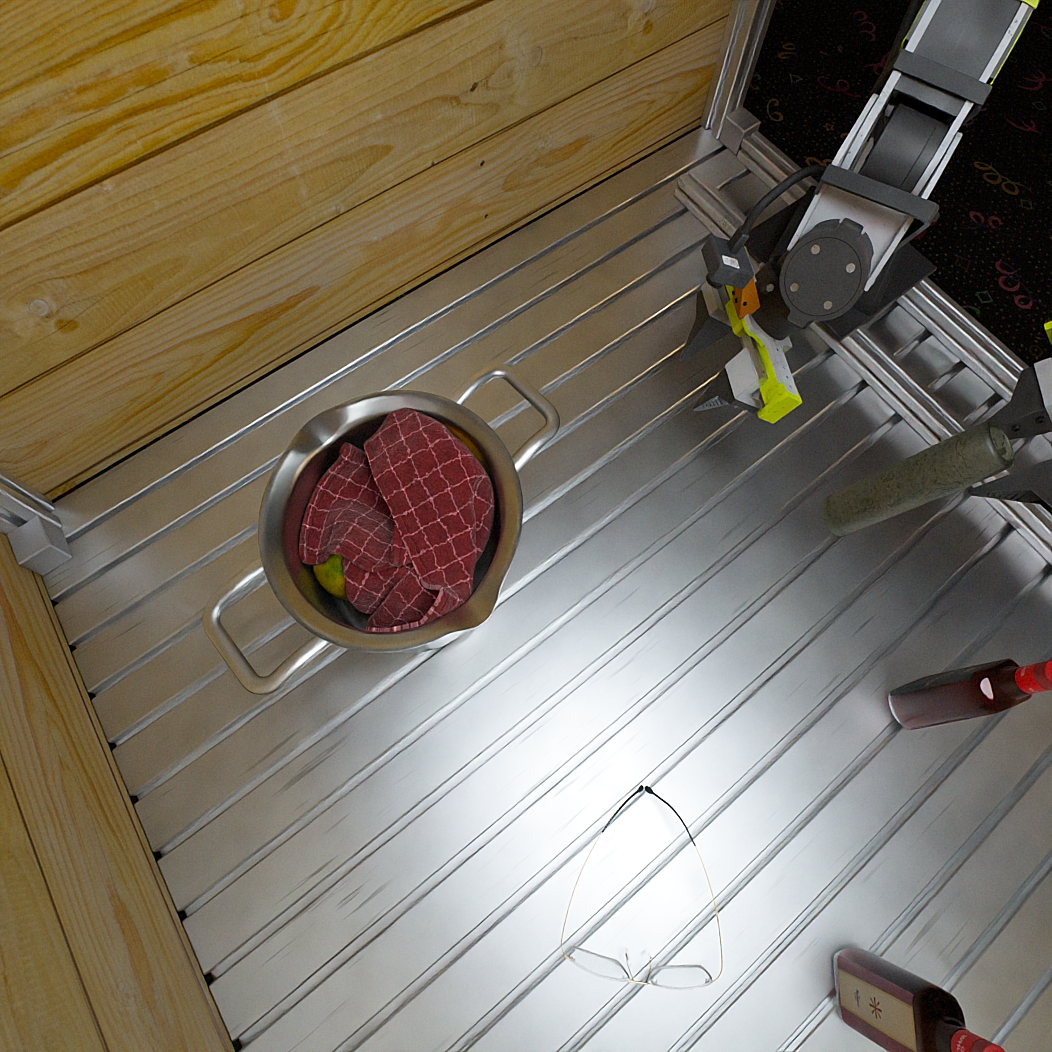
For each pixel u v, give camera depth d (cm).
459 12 55.5
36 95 41.2
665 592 63.9
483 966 51.8
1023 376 45.2
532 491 68.0
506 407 71.9
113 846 50.3
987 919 53.1
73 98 42.7
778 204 84.2
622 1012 50.6
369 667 60.9
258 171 55.0
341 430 56.5
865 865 54.7
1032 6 37.9
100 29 40.8
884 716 59.4
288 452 54.4
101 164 46.9
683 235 81.9
